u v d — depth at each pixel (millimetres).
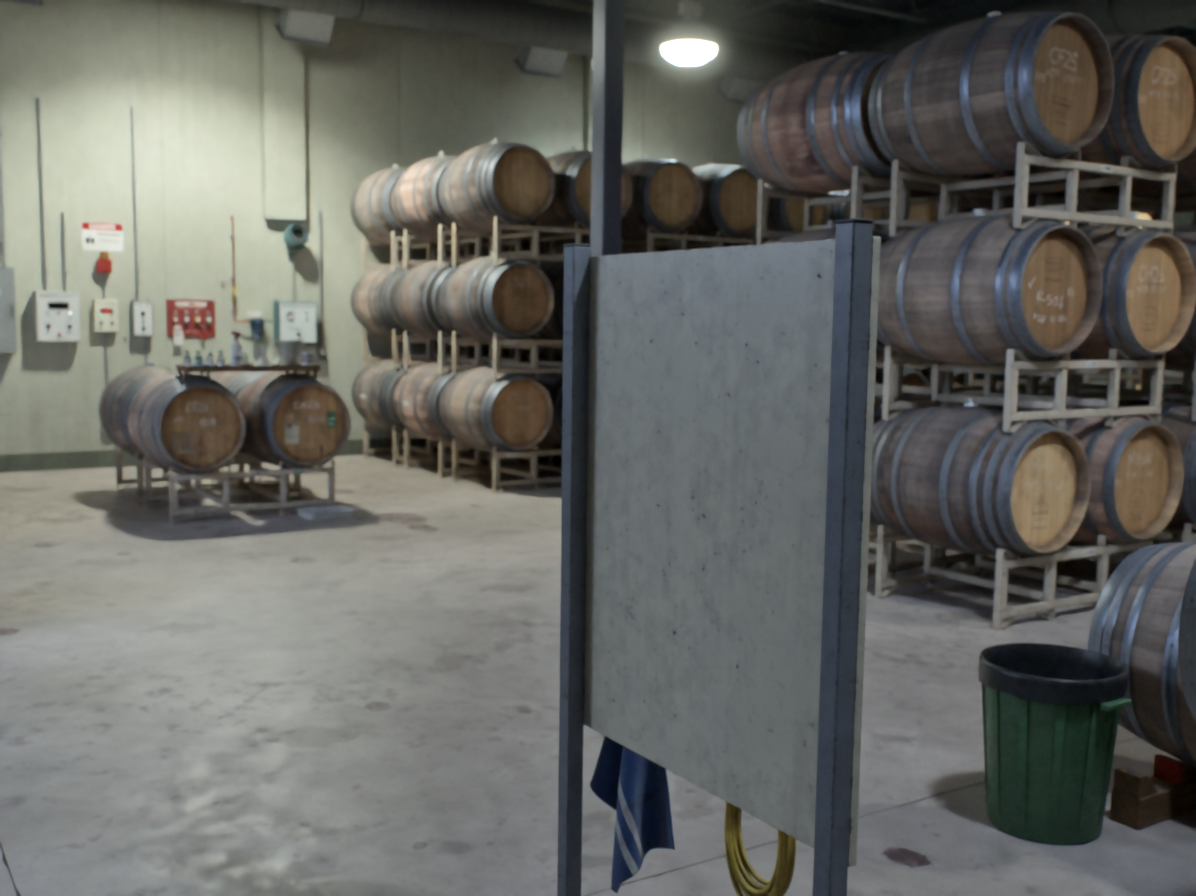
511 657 4933
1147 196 7256
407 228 10820
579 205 9673
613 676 2502
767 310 2042
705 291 2182
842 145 6069
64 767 3668
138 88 10733
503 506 8941
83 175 10562
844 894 1941
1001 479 5316
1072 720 3145
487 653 4987
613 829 3273
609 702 2519
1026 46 5122
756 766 2124
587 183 9760
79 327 10546
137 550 7074
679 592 2293
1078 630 5500
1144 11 10843
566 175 9704
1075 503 5629
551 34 11967
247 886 2917
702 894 2908
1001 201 6281
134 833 3207
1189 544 3529
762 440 2069
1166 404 6428
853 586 1883
